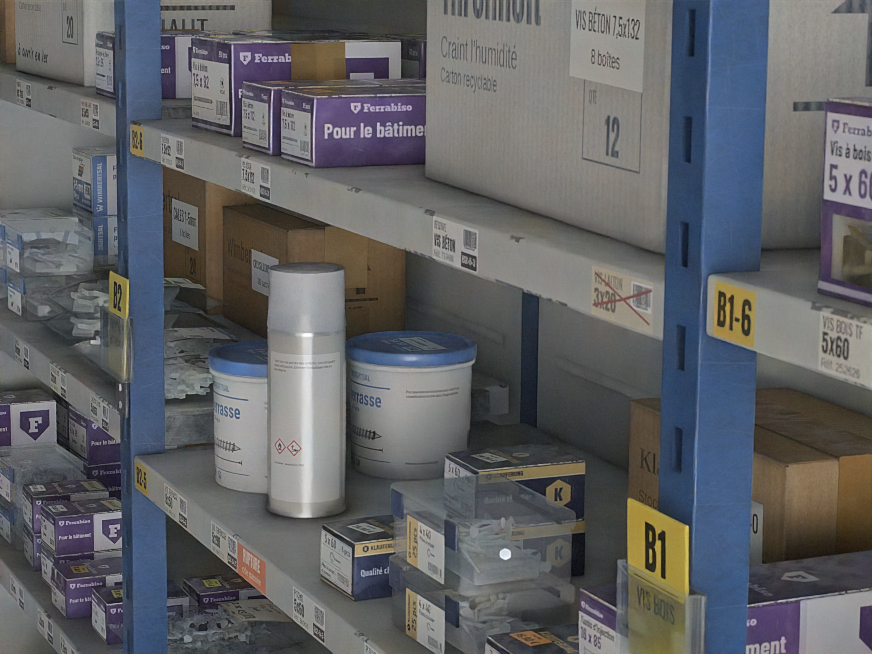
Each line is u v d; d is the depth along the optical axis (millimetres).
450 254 1328
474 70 1427
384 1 2460
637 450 1647
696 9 1043
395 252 2381
